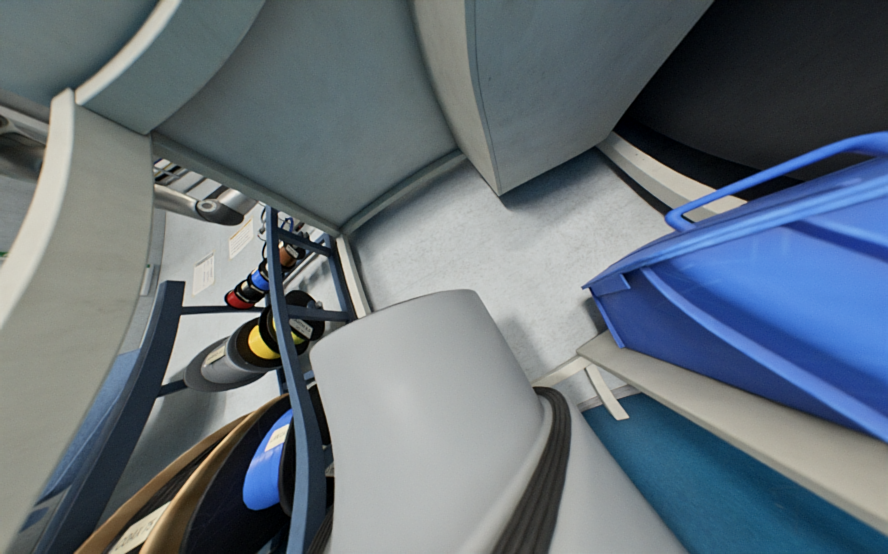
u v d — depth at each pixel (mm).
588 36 260
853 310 119
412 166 645
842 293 120
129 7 268
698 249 135
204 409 929
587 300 501
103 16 270
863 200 125
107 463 478
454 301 231
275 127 358
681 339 183
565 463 138
